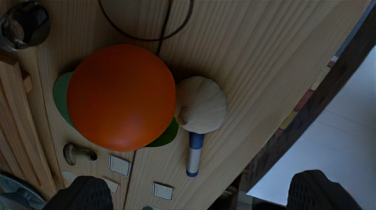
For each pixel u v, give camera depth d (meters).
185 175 0.415
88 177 0.108
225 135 0.330
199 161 0.362
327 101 0.312
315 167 0.394
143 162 0.418
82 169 0.496
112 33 0.264
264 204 1.813
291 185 0.116
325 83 0.336
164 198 0.484
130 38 0.264
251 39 0.235
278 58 0.241
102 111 0.194
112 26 0.258
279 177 0.431
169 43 0.258
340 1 0.190
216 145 0.347
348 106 0.303
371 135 0.324
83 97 0.196
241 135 0.323
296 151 0.379
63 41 0.285
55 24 0.271
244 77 0.265
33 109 0.397
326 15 0.201
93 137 0.208
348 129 0.327
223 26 0.233
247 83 0.269
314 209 0.088
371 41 0.249
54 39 0.286
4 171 0.668
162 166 0.413
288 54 0.235
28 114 0.365
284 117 0.288
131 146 0.220
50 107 0.380
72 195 0.093
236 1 0.214
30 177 0.544
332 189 0.089
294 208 0.110
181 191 0.456
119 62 0.204
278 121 0.294
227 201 1.850
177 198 0.479
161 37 0.264
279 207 1.822
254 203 1.874
